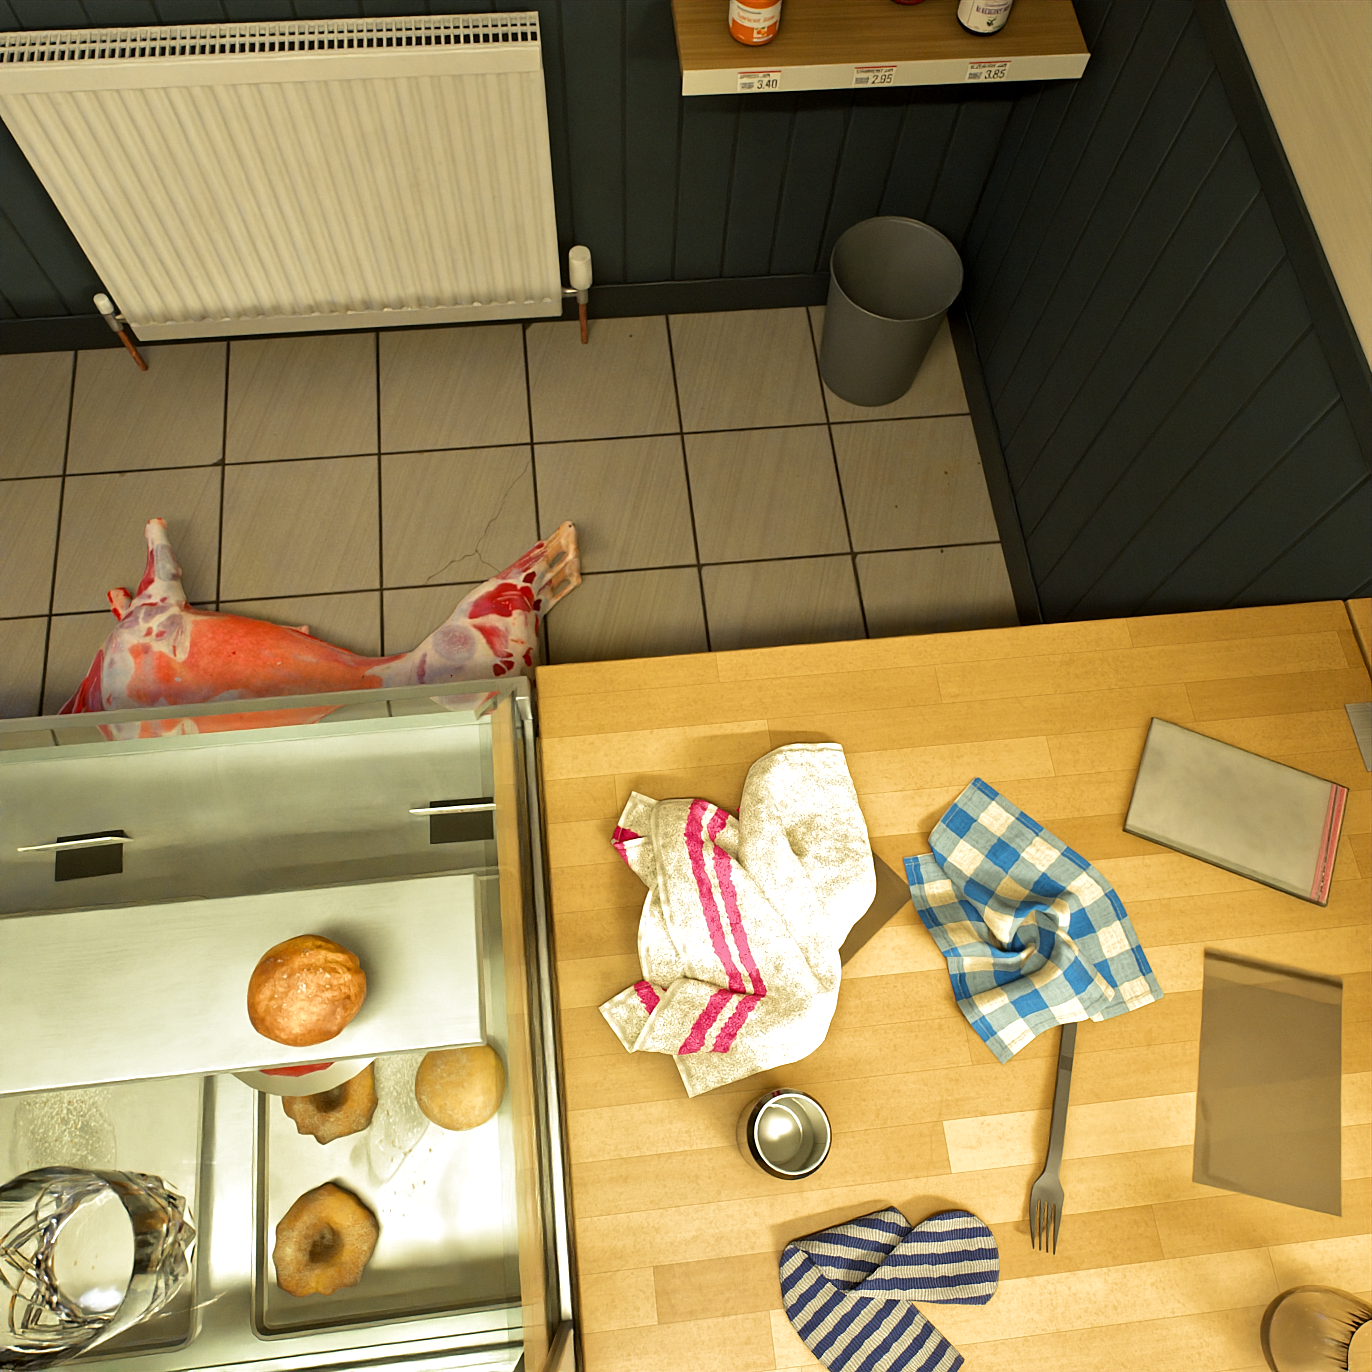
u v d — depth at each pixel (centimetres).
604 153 200.8
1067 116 181.8
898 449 231.8
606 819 106.7
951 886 105.7
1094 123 173.2
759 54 165.5
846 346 219.9
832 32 167.7
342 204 192.4
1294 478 132.6
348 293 212.9
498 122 180.5
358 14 171.6
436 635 195.2
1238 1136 98.8
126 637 190.5
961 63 167.0
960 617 218.5
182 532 218.2
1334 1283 94.9
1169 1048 101.3
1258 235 135.5
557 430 230.0
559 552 205.7
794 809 105.4
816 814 104.9
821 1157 85.9
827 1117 88.3
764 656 113.4
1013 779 109.8
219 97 170.9
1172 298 155.4
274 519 220.0
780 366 238.0
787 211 218.3
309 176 186.9
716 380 236.1
